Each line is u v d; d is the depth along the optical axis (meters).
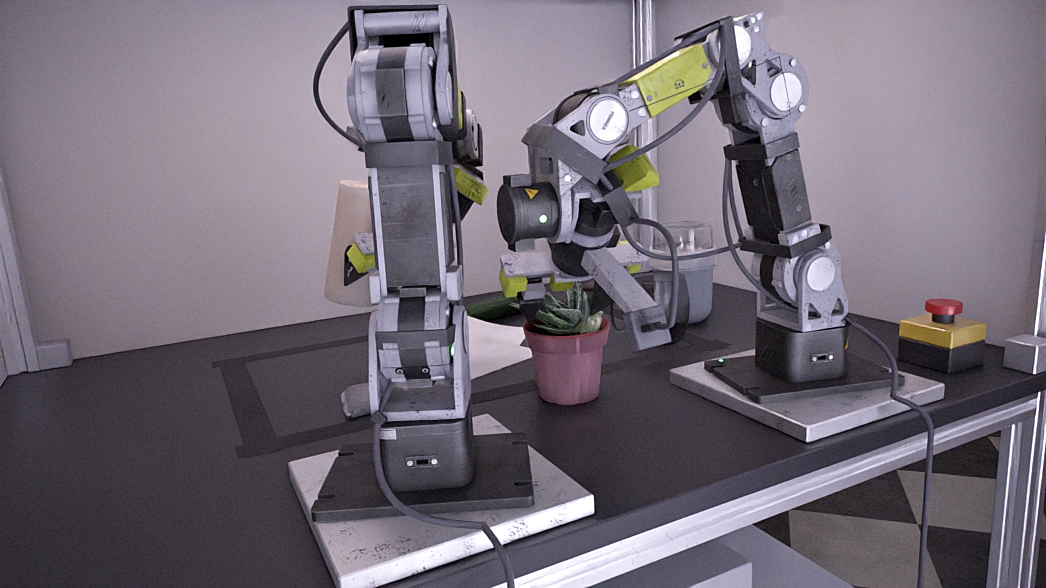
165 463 0.728
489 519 0.552
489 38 1.350
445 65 0.563
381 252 0.586
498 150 1.397
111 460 0.743
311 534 0.579
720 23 0.656
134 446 0.775
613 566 0.600
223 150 1.172
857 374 0.796
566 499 0.576
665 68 0.661
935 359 0.868
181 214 1.160
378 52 0.550
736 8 1.270
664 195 1.525
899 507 1.875
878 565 1.639
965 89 0.940
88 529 0.608
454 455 0.581
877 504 1.895
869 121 1.069
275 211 1.225
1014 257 0.916
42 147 1.060
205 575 0.532
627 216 0.661
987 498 1.899
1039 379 0.843
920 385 0.778
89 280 1.117
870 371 0.803
